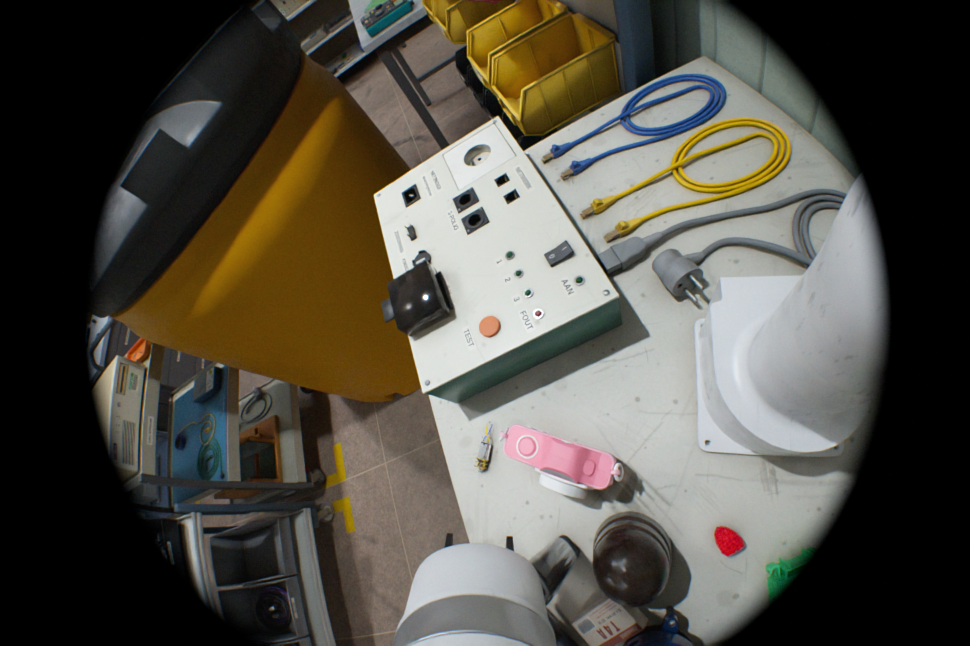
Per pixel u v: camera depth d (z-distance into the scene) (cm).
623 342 36.7
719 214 36.7
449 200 43.6
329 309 89.8
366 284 94.2
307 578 113.4
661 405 33.0
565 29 59.2
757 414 23.5
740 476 28.2
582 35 58.1
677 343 34.5
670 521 29.1
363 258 90.3
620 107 48.7
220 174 58.2
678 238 38.4
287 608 108.6
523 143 158.1
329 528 136.5
